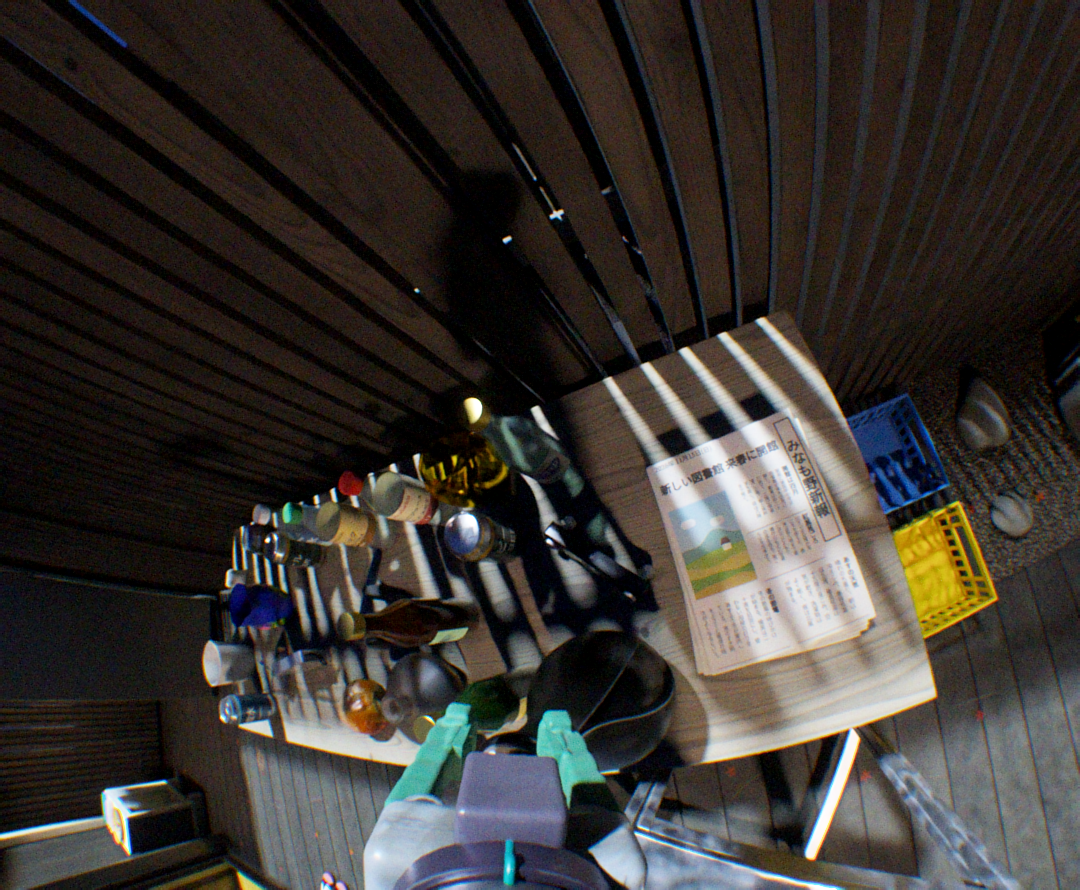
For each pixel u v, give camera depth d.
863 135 0.321
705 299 0.554
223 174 0.264
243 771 1.826
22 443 0.471
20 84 0.122
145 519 0.929
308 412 0.636
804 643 0.361
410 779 0.132
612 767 0.301
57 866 0.924
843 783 0.707
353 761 1.531
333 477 0.881
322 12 1.079
